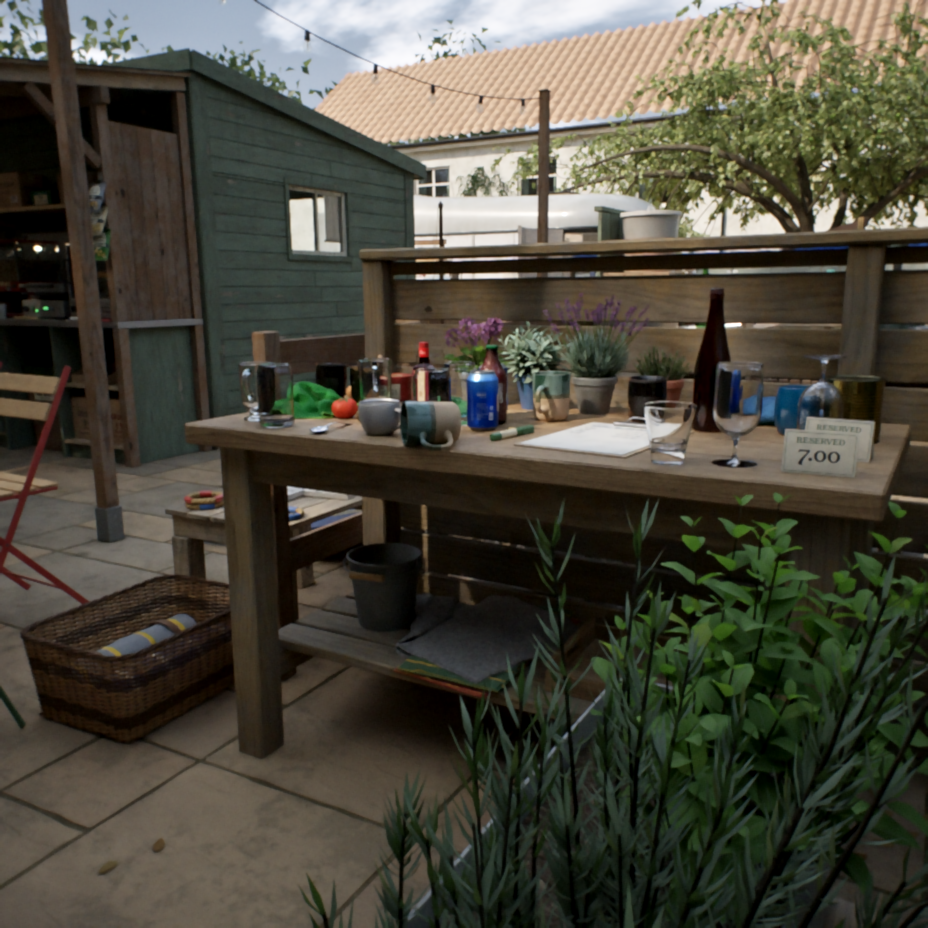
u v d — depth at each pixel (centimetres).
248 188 598.3
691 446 157.0
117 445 545.6
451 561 256.8
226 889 159.7
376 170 723.9
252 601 195.4
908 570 194.8
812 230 1310.2
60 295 567.8
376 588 207.8
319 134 657.4
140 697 209.1
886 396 190.6
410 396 226.0
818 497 125.5
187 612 259.3
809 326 572.0
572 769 40.3
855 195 1435.7
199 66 546.1
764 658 61.8
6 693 238.5
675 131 1264.6
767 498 129.1
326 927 28.6
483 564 251.3
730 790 29.8
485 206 1038.5
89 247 356.8
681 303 209.0
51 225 636.2
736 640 61.6
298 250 651.2
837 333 193.1
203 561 272.7
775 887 38.9
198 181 558.2
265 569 197.4
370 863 166.1
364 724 218.3
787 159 1299.2
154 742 212.0
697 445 157.9
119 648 231.9
